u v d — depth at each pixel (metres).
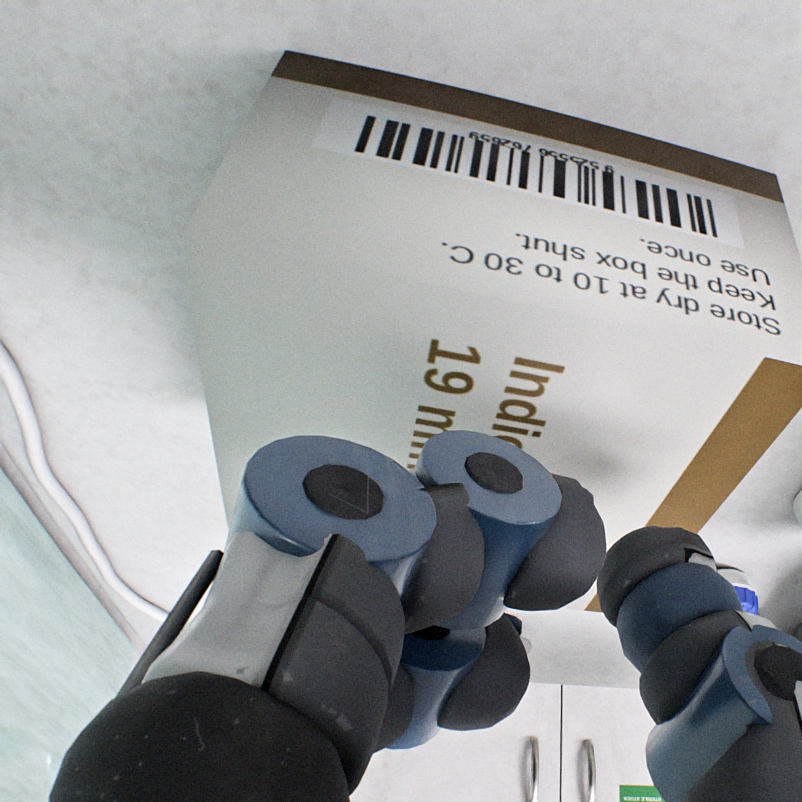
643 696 0.133
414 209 0.133
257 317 0.129
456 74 0.157
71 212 0.182
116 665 0.406
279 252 0.118
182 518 0.311
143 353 0.228
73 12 0.140
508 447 0.116
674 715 0.126
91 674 0.374
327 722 0.065
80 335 0.220
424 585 0.093
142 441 0.266
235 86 0.157
